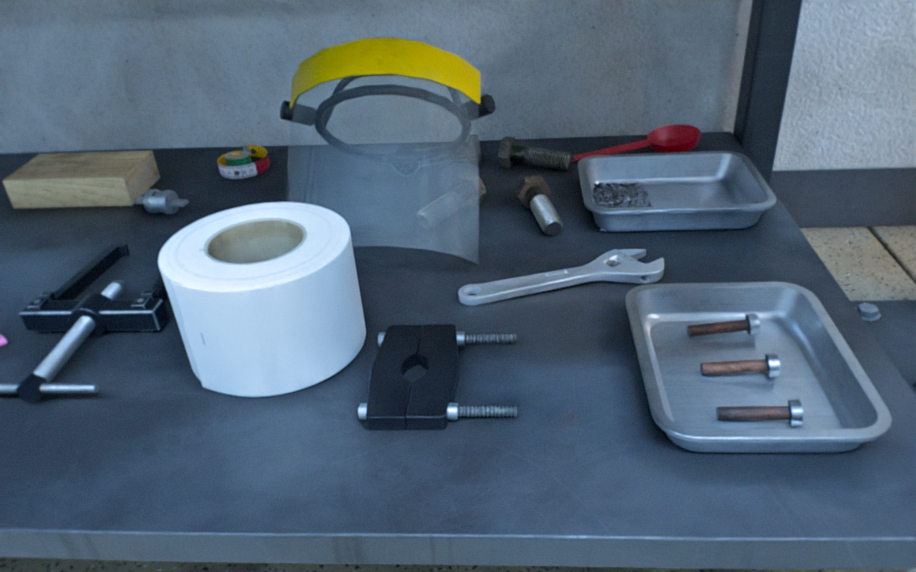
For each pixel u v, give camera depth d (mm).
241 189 976
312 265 578
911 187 1133
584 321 678
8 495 529
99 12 1061
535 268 764
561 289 726
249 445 561
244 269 577
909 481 498
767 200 790
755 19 953
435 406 566
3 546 511
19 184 939
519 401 588
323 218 647
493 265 774
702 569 657
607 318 680
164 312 701
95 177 930
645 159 914
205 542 496
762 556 473
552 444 545
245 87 1108
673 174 918
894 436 535
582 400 585
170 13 1056
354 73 766
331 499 511
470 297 706
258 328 573
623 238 809
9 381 645
